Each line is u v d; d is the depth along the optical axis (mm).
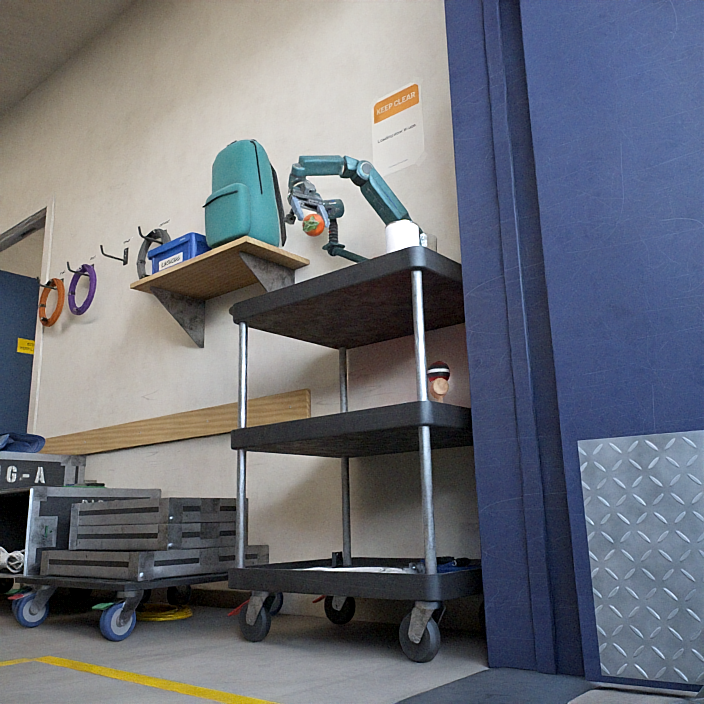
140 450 2977
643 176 1292
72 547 2259
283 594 2282
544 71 1450
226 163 2490
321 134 2568
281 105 2752
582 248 1332
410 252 1552
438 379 1759
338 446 1833
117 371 3205
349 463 2211
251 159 2442
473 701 1105
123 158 3514
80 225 3694
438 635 1428
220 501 2108
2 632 2018
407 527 2027
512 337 1446
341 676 1334
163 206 3191
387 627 1922
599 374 1269
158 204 3222
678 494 1157
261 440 1761
